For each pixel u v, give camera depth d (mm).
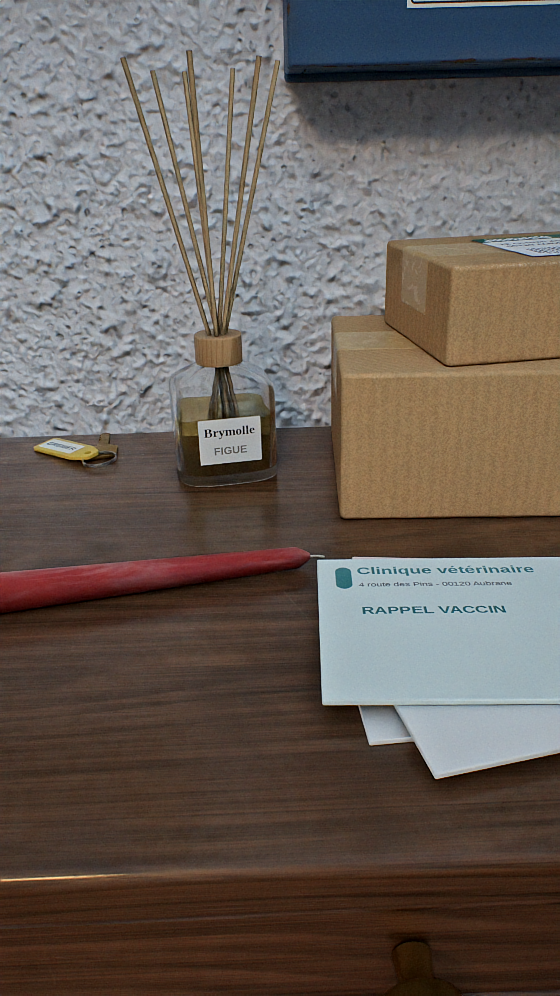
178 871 252
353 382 431
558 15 460
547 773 283
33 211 563
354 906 258
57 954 303
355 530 456
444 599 366
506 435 442
